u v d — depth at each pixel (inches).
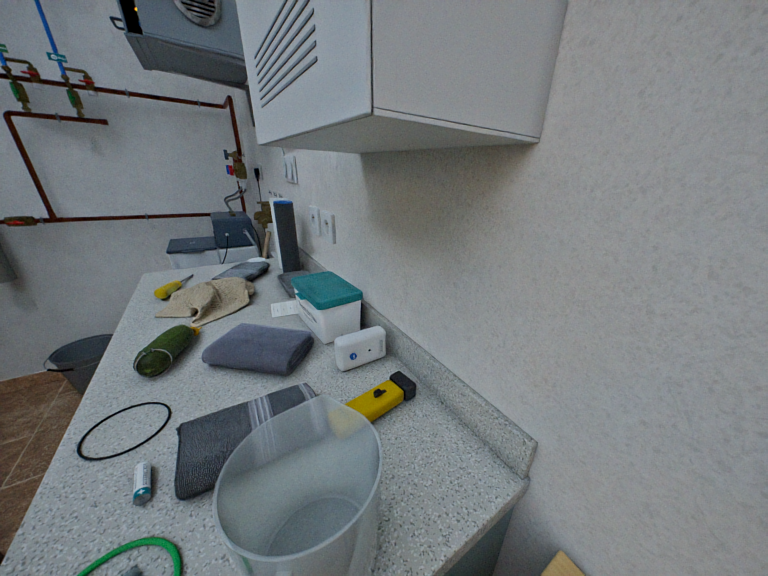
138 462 13.79
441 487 13.30
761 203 6.53
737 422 7.57
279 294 32.65
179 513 11.86
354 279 27.97
